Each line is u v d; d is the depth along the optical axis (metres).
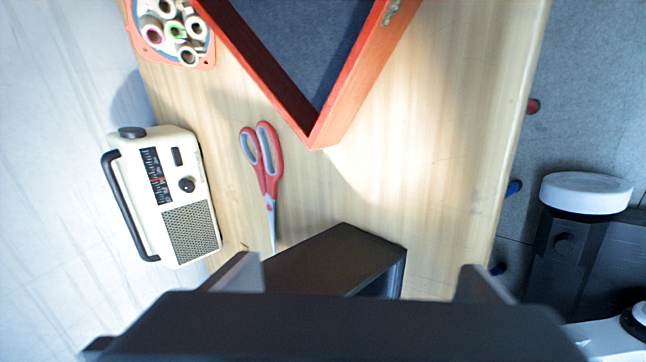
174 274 0.703
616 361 0.672
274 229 0.534
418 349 0.065
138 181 0.483
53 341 0.567
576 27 0.758
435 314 0.076
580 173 0.866
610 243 0.790
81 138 0.508
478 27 0.273
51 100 0.468
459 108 0.310
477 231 0.362
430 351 0.065
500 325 0.075
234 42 0.351
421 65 0.309
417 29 0.296
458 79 0.299
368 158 0.388
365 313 0.073
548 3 0.249
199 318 0.066
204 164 0.556
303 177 0.455
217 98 0.465
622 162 0.836
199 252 0.604
